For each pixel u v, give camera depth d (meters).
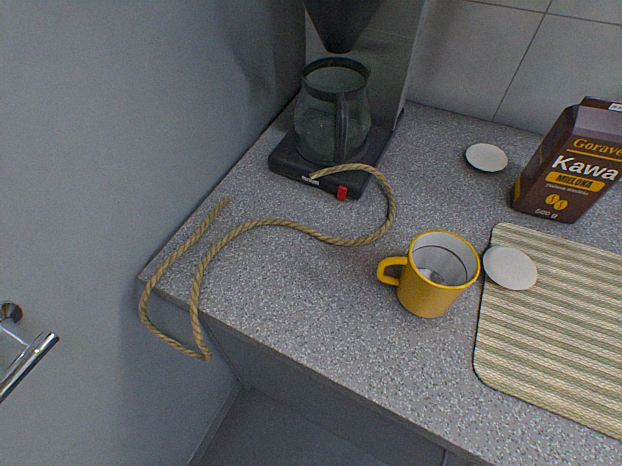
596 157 0.450
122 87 0.399
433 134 0.683
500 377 0.413
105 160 0.413
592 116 0.432
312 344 0.445
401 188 0.601
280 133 0.696
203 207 0.586
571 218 0.533
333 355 0.437
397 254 0.522
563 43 0.557
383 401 0.404
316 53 0.594
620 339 0.436
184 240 0.547
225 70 0.552
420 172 0.622
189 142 0.537
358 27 0.437
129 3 0.371
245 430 1.180
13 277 0.364
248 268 0.514
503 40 0.591
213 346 0.908
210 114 0.558
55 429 0.499
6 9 0.280
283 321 0.464
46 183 0.360
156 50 0.422
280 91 0.740
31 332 0.407
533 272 0.469
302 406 0.932
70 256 0.418
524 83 0.624
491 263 0.479
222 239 0.534
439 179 0.611
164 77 0.448
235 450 1.146
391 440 0.716
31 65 0.310
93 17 0.343
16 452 0.450
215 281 0.502
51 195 0.369
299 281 0.499
